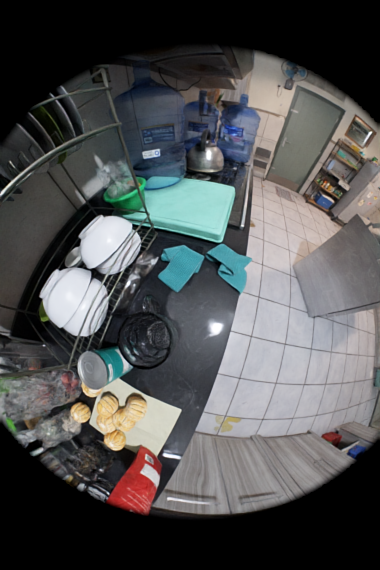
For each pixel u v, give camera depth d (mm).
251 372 873
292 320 1040
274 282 1194
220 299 311
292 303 1108
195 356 259
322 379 769
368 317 985
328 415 560
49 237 239
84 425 151
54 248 257
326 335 956
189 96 376
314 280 961
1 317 109
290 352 922
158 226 379
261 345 962
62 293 185
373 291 391
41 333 240
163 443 162
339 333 949
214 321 290
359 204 1088
